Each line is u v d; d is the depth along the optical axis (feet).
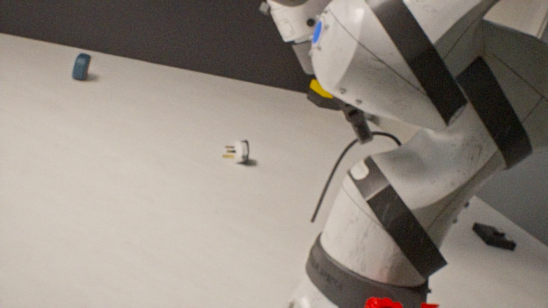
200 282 2.817
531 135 2.113
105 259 2.748
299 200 3.989
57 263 2.613
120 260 2.777
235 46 6.029
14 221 2.790
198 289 2.763
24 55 4.868
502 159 2.130
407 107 2.043
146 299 2.582
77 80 4.728
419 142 2.305
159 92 5.076
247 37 6.041
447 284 3.560
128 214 3.163
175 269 2.849
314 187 4.266
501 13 6.239
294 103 6.049
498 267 4.002
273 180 4.153
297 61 6.346
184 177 3.766
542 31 5.852
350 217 2.212
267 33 6.104
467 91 1.996
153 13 5.610
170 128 4.427
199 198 3.575
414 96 2.008
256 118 5.250
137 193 3.396
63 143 3.669
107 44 5.559
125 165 3.663
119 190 3.363
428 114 2.064
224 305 2.714
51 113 4.011
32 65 4.718
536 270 4.152
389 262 2.181
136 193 3.393
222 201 3.632
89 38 5.479
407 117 2.092
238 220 3.479
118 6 5.470
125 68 5.378
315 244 2.350
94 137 3.884
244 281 2.937
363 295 2.193
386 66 1.960
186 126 4.563
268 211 3.702
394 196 2.122
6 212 2.834
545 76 2.060
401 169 2.193
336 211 2.279
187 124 4.607
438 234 2.197
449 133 2.140
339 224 2.250
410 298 2.208
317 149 5.014
